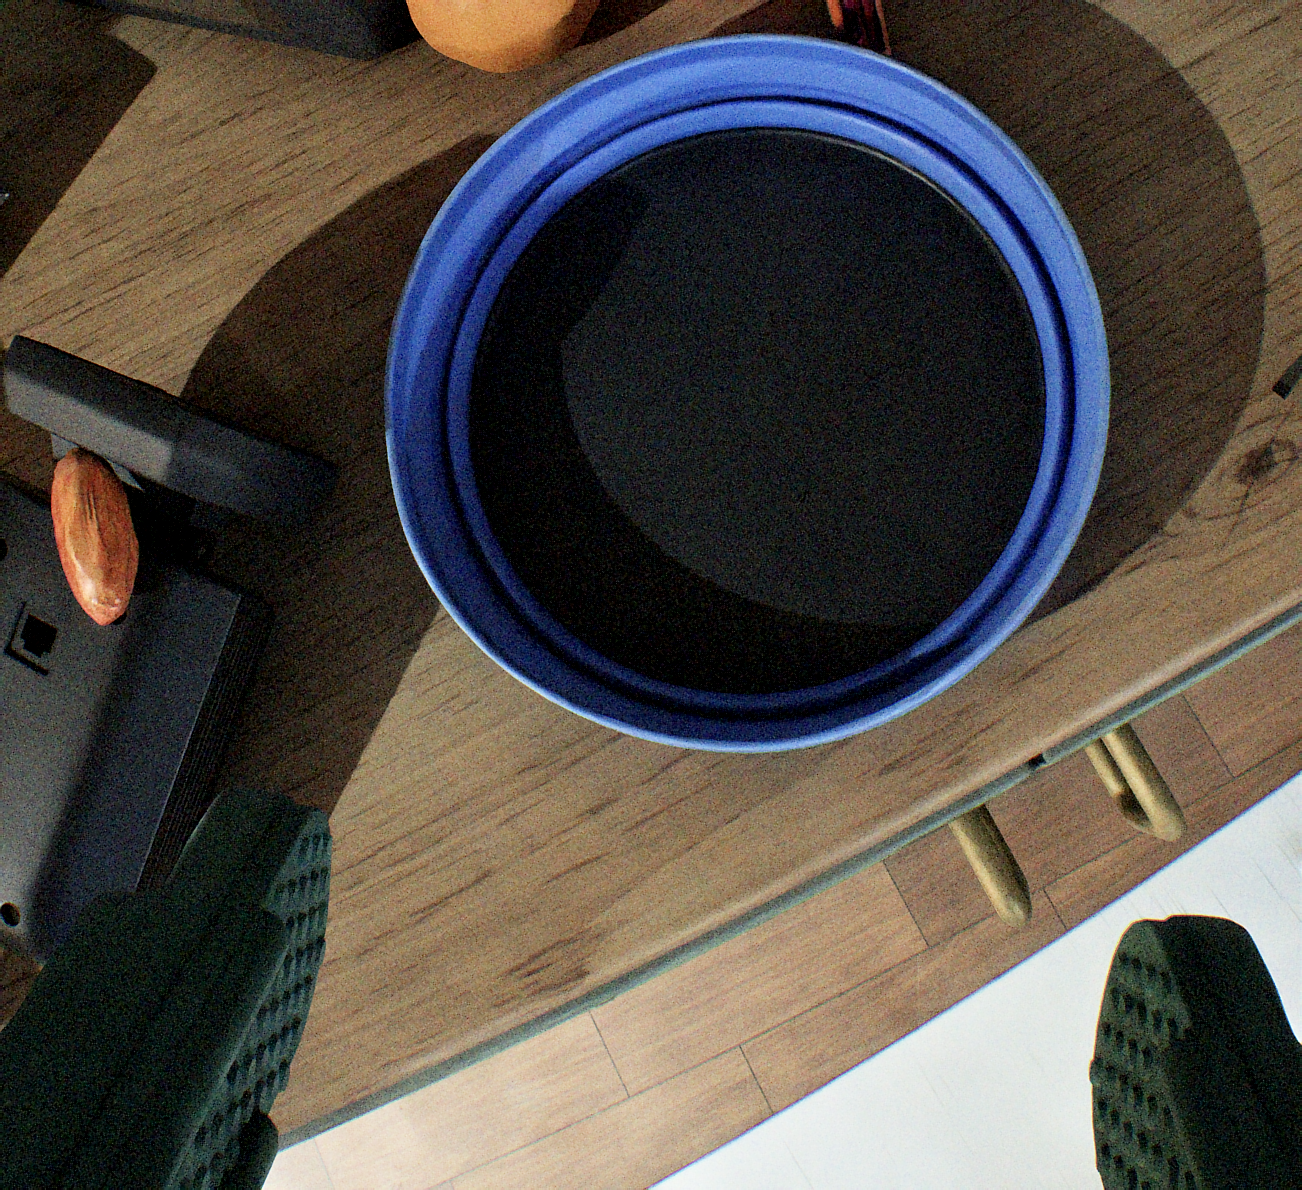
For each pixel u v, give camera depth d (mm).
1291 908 953
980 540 366
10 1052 105
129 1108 101
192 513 375
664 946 356
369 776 391
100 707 359
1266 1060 113
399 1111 1085
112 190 485
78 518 355
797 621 371
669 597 383
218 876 132
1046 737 348
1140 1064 128
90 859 357
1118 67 402
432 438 406
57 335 471
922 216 401
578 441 405
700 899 356
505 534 403
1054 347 368
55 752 360
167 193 478
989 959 1011
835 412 386
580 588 391
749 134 424
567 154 427
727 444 391
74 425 367
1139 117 396
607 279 419
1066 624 355
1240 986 124
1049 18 413
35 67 514
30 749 362
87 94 503
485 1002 361
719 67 415
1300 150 379
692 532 386
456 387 413
